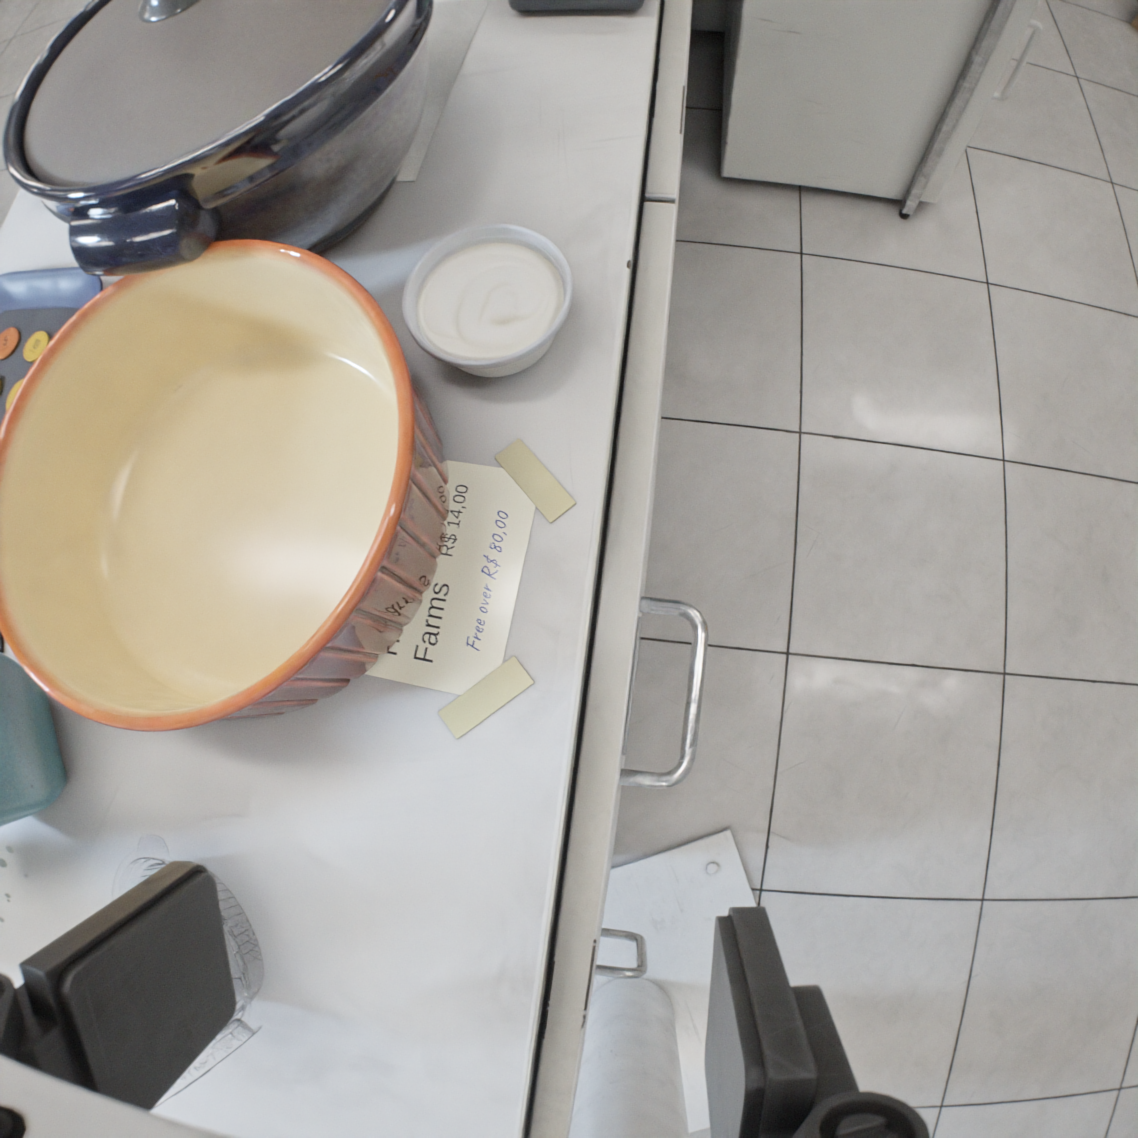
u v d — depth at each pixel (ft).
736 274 4.360
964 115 3.414
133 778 0.980
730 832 3.679
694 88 4.723
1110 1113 3.077
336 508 1.008
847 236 4.358
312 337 1.042
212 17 0.726
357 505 1.006
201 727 0.986
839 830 3.660
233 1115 0.863
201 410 1.065
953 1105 3.244
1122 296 4.114
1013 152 4.414
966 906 3.496
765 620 3.923
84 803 0.979
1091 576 3.782
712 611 3.960
